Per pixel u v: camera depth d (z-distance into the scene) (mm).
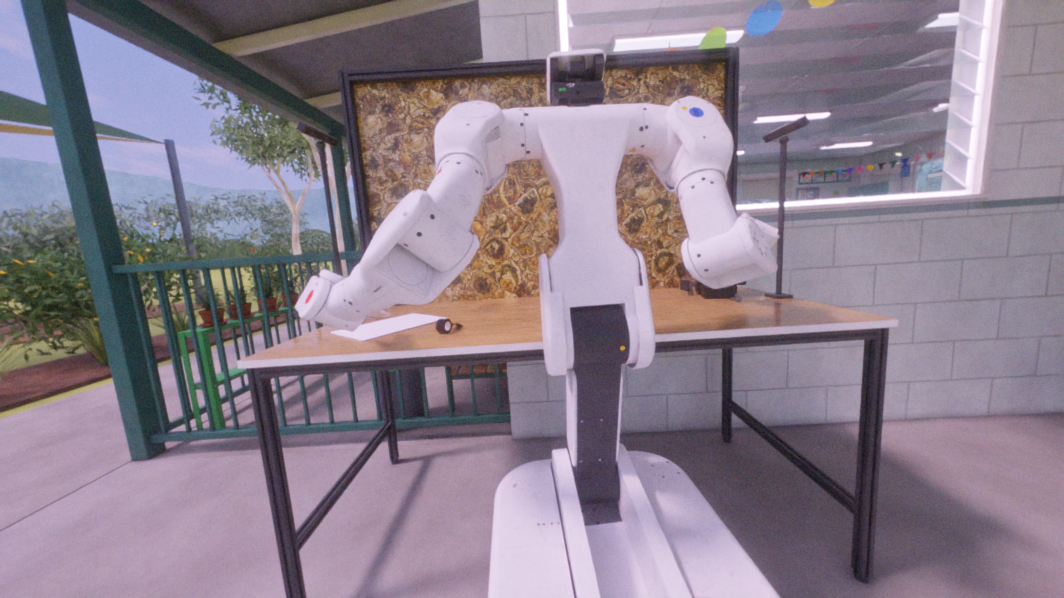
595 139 692
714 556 660
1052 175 1561
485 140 626
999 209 1582
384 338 971
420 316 1236
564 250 689
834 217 1591
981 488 1265
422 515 1291
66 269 3186
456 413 2063
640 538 711
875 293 1636
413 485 1458
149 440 1791
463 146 591
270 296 2686
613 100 1450
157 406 1780
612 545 780
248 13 2236
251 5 2181
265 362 841
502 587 625
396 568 1084
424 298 551
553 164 691
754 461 1477
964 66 1580
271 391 890
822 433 1647
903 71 4406
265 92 2709
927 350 1671
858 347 1672
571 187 690
